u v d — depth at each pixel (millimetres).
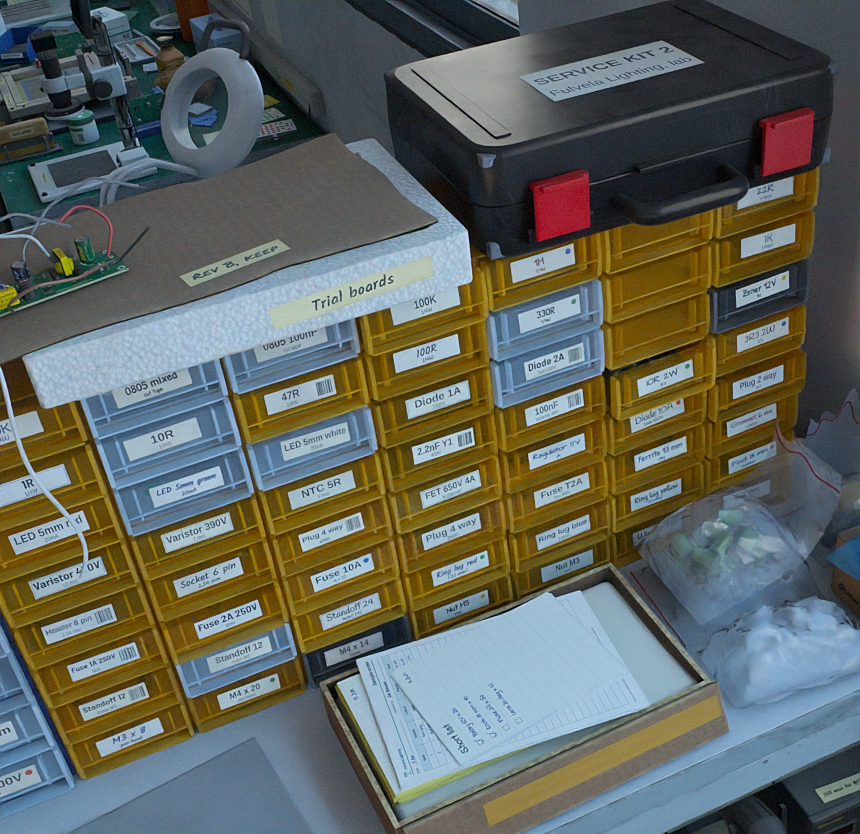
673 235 871
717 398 975
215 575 867
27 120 2975
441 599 978
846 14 946
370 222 771
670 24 919
